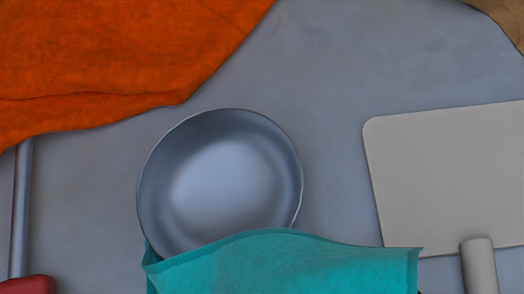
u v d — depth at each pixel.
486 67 0.493
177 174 0.446
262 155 0.456
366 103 0.481
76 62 0.464
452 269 0.436
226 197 0.451
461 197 0.447
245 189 0.453
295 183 0.440
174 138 0.437
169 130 0.431
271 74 0.490
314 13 0.510
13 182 0.457
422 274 0.434
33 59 0.461
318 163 0.464
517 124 0.468
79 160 0.464
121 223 0.447
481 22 0.508
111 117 0.468
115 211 0.450
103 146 0.468
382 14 0.510
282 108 0.480
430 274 0.434
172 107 0.480
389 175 0.453
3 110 0.457
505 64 0.494
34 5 0.479
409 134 0.465
